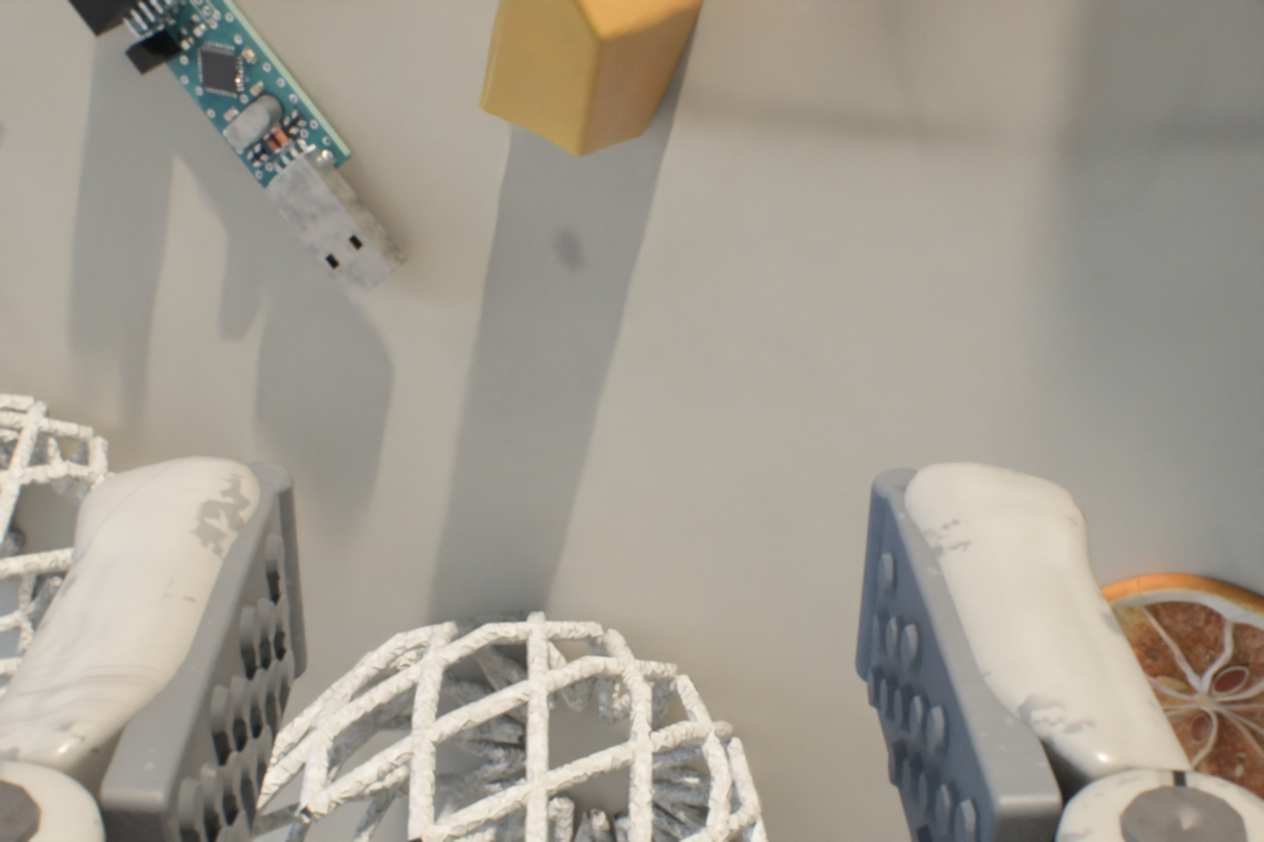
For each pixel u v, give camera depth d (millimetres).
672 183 280
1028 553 108
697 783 337
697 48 267
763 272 282
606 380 305
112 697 92
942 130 257
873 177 266
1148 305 257
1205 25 233
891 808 327
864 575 120
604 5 241
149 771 88
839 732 323
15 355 365
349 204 301
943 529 110
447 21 282
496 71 254
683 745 333
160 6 294
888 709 112
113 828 87
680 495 311
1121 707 94
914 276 271
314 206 303
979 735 92
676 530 315
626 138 271
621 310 296
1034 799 88
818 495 299
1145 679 99
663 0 252
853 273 275
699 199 280
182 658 97
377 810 357
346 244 304
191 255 330
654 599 325
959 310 271
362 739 349
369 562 350
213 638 99
